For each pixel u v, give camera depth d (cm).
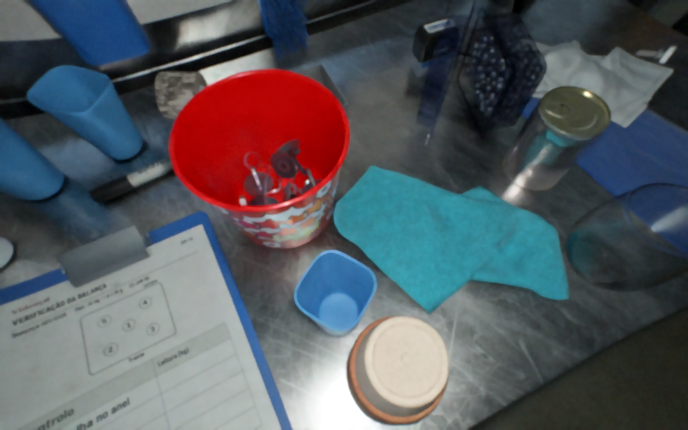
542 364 40.1
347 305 42.2
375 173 50.0
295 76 39.3
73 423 37.0
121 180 47.4
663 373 121.5
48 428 37.0
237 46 61.9
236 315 41.4
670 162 51.5
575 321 42.1
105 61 42.7
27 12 44.0
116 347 39.8
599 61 60.3
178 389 38.1
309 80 39.0
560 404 116.4
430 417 37.7
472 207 46.6
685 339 126.3
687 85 57.8
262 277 43.9
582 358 40.5
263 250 45.4
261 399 37.7
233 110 41.7
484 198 48.1
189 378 38.5
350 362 31.7
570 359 40.3
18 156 43.1
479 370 39.7
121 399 37.7
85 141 52.3
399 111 55.7
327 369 39.5
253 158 48.2
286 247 45.0
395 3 69.7
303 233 42.1
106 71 56.0
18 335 40.5
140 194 48.7
